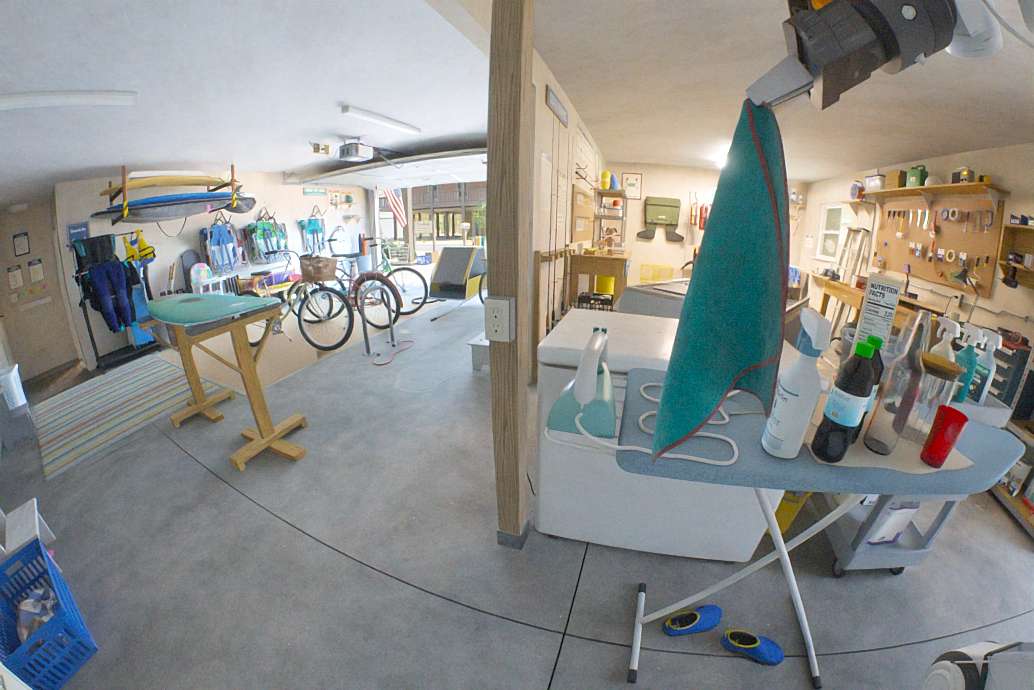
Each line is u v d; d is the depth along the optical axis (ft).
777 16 3.507
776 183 0.828
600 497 3.891
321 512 4.454
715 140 11.849
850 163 10.188
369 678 2.396
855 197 10.760
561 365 3.537
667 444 1.176
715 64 5.780
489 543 4.301
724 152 13.470
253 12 3.038
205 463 4.913
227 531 3.686
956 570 2.607
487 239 2.966
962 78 2.557
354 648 2.671
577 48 5.930
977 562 2.529
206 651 2.039
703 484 3.474
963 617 1.933
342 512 4.528
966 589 2.257
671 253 20.033
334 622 2.904
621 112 10.088
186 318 4.132
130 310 8.621
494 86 2.473
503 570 3.900
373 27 4.543
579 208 12.170
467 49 5.936
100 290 7.148
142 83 3.349
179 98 4.667
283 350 10.678
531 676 2.634
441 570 3.825
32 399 4.969
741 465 1.557
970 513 3.432
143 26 1.992
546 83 7.065
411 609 3.254
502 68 2.399
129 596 2.112
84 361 7.857
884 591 2.831
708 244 0.989
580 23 4.904
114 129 4.357
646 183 19.018
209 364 9.208
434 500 5.001
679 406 1.126
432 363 10.082
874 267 10.471
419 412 7.453
